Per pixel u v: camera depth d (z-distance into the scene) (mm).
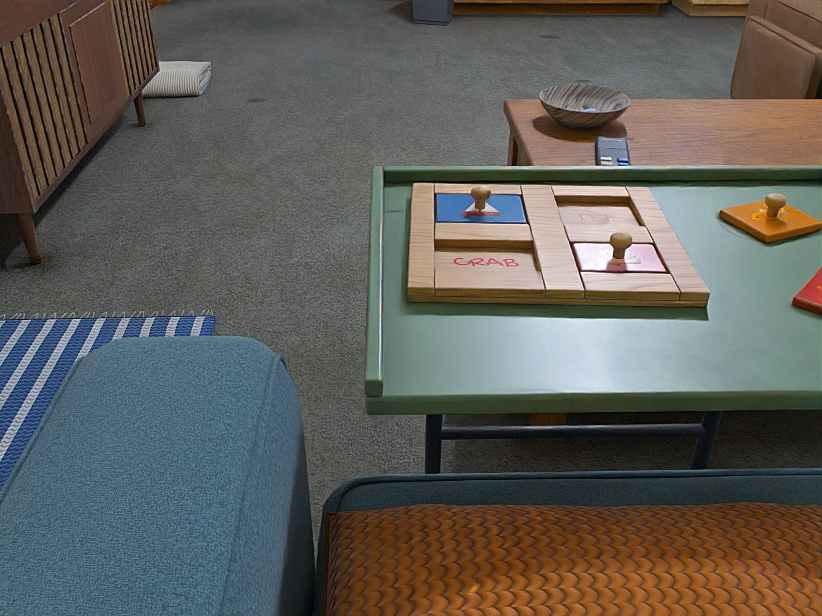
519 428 947
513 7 4334
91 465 473
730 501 685
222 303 1752
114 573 406
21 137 1700
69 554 416
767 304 599
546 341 553
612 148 1294
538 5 4333
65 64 1936
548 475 728
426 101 3007
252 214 2143
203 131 2699
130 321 1680
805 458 1344
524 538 489
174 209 2165
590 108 1502
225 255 1943
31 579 402
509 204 717
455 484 700
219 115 2844
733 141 1387
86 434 497
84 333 1640
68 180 2329
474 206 712
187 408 519
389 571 483
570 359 535
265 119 2812
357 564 502
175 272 1868
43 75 1799
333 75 3296
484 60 3522
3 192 1717
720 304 598
